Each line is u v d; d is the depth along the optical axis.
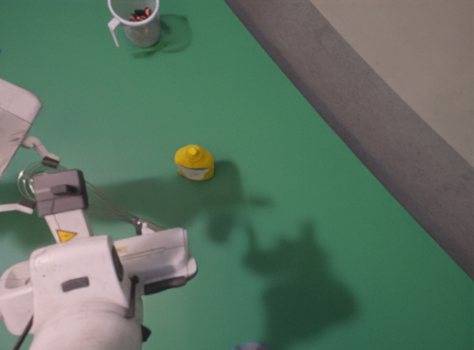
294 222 0.982
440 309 0.952
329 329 0.929
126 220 0.583
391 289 0.956
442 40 0.759
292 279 0.950
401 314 0.945
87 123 1.018
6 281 0.398
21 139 0.468
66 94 1.033
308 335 0.924
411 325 0.940
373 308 0.944
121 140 1.012
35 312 0.317
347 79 1.065
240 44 1.089
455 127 0.871
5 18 1.071
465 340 0.940
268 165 1.013
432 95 0.862
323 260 0.964
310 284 0.950
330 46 1.035
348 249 0.973
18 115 0.469
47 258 0.314
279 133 1.035
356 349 0.923
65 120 1.017
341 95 1.138
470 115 0.820
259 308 0.932
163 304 0.925
